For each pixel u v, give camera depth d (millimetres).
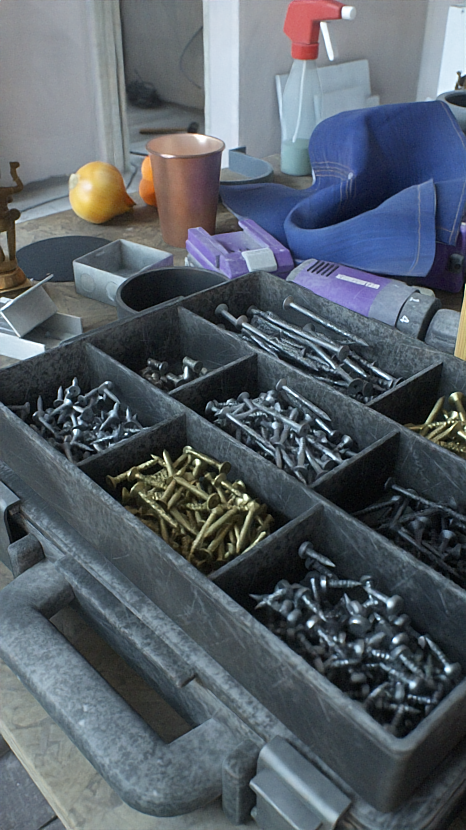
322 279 663
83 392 483
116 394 462
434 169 838
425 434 431
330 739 279
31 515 411
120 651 400
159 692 383
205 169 807
